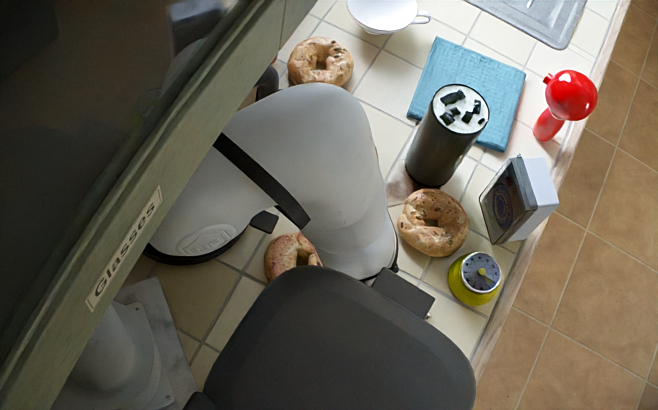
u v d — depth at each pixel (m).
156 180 0.307
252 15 0.320
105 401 0.729
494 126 1.002
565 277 2.001
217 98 0.328
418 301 0.582
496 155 1.005
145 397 0.776
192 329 0.857
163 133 0.296
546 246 2.017
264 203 0.454
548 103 0.932
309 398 0.533
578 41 1.102
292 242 0.882
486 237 0.964
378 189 0.540
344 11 1.031
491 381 1.873
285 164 0.433
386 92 1.001
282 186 0.436
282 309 0.548
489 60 1.038
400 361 0.554
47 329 0.265
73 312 0.285
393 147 0.977
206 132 0.341
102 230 0.279
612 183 2.127
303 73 0.955
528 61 1.069
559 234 2.037
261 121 0.433
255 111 0.438
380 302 0.566
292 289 0.555
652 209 2.130
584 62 1.091
